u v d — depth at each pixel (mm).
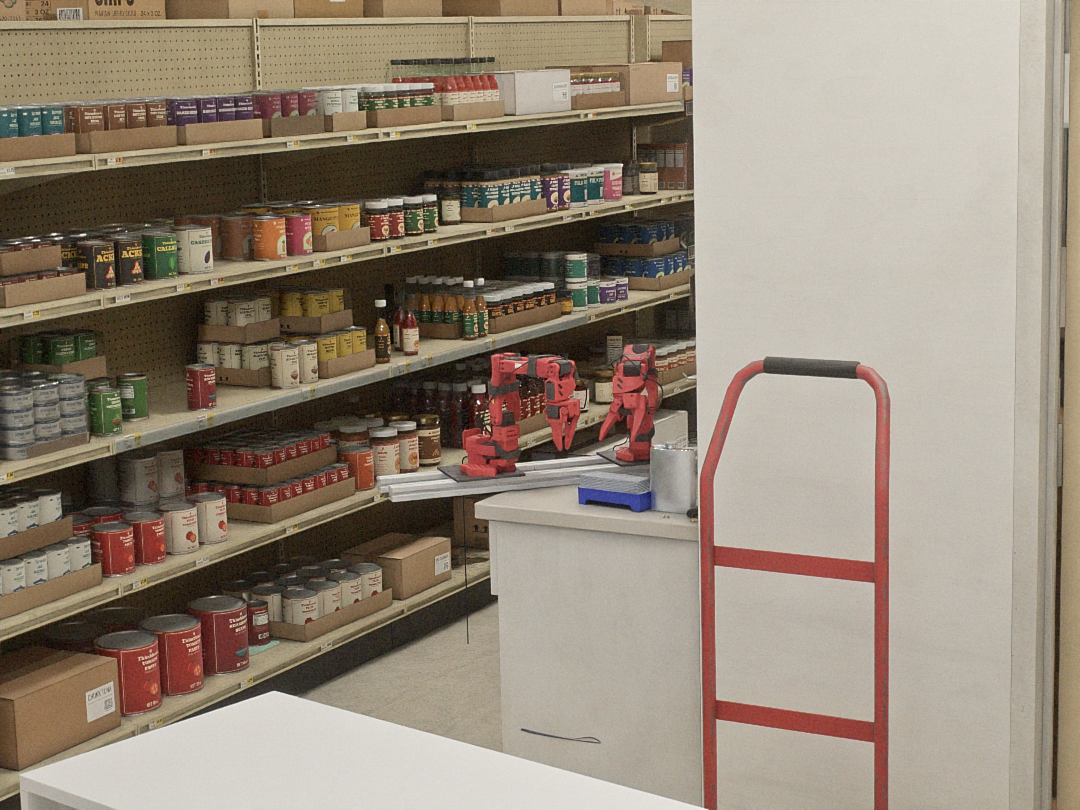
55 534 5065
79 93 5544
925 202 3629
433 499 7215
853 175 3685
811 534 3836
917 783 3813
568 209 7089
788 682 3908
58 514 5082
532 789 2979
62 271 4963
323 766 3095
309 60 6429
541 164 7022
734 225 3811
